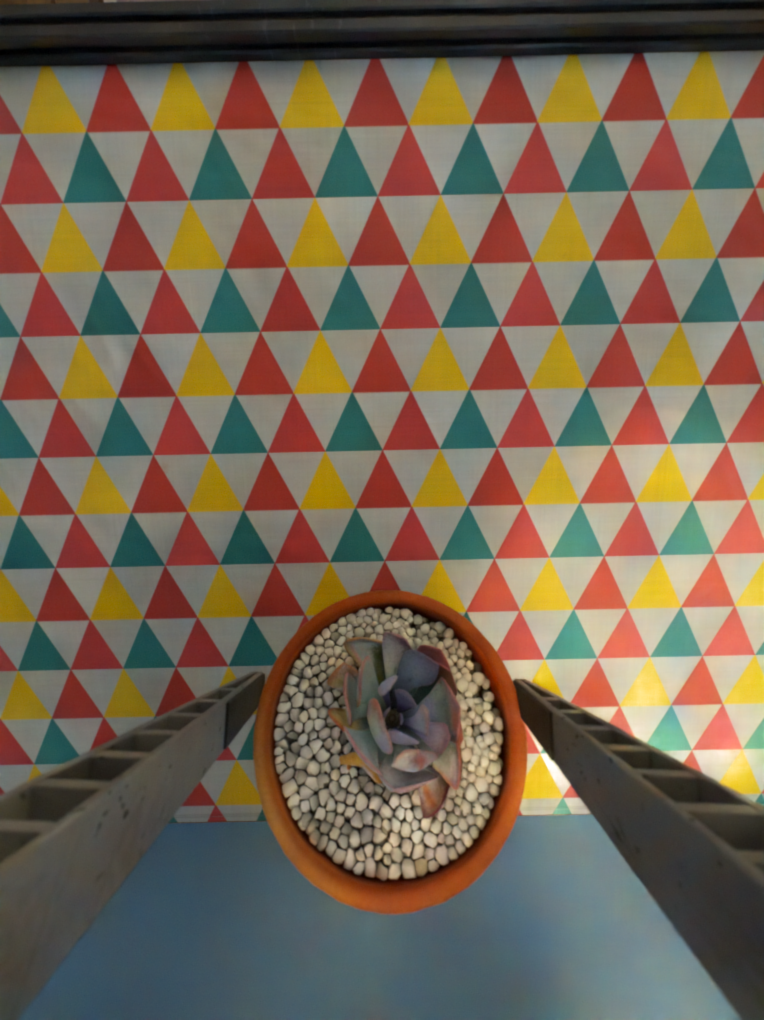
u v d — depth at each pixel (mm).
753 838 64
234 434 307
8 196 281
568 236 287
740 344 298
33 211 283
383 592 162
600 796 86
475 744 136
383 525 319
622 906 288
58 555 322
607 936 270
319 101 273
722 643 335
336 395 303
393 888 115
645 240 287
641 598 329
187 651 335
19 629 331
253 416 305
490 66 270
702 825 60
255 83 271
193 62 268
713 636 334
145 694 341
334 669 151
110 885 67
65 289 291
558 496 316
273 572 324
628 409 305
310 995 244
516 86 272
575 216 285
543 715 116
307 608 329
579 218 285
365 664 134
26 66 269
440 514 318
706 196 283
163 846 339
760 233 287
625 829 77
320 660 153
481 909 288
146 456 310
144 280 290
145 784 77
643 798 72
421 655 133
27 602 328
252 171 280
